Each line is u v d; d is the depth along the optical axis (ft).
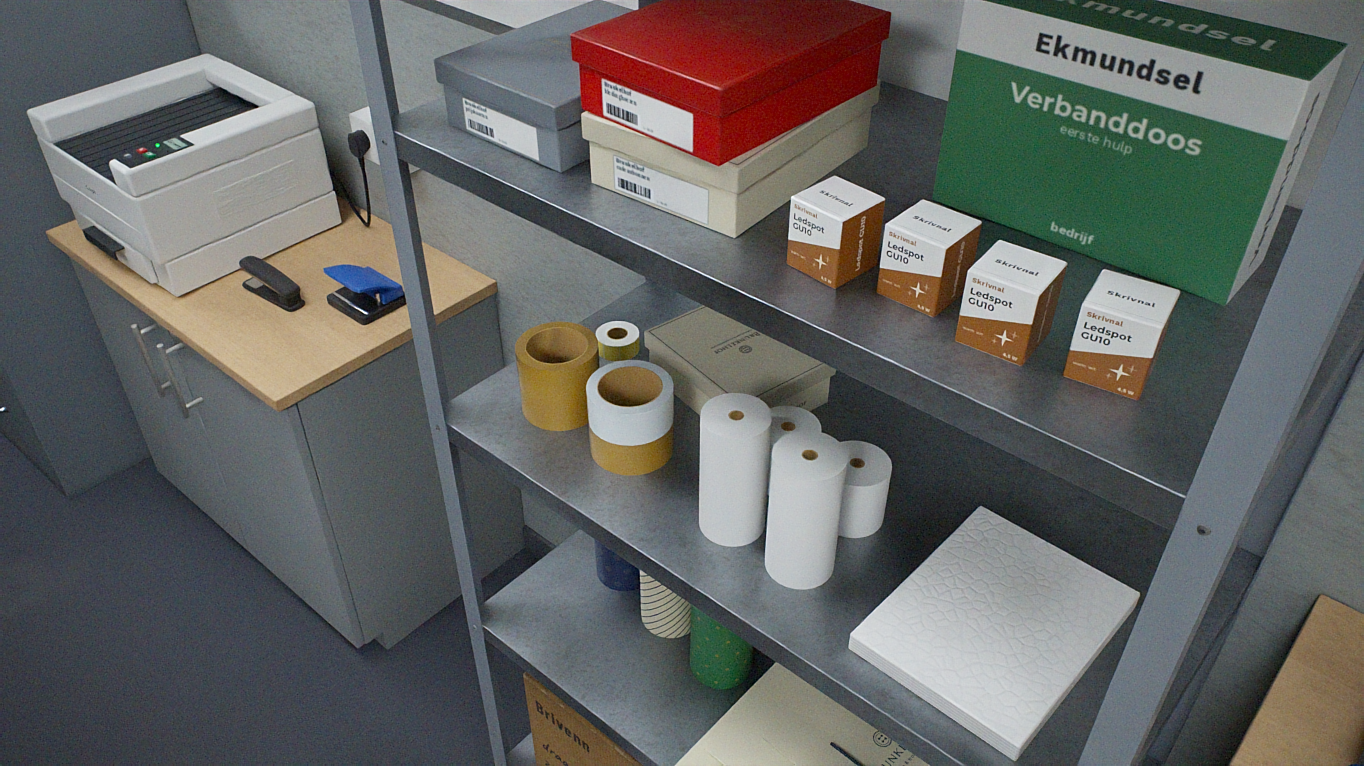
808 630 3.657
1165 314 2.444
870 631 3.551
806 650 3.592
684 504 4.131
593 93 3.194
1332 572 3.802
